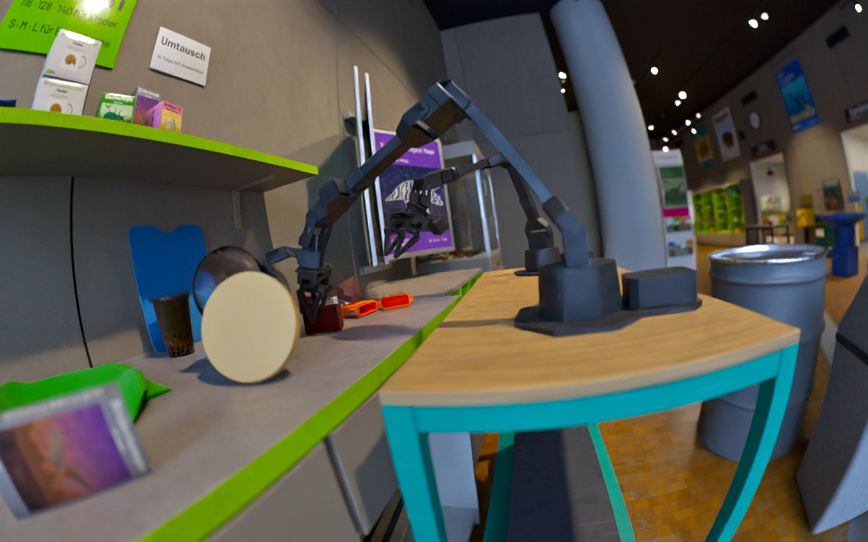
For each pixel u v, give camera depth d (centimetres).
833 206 279.0
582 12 345.9
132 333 49.6
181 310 50.0
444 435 95.1
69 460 8.5
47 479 5.8
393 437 30.3
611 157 369.3
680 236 387.2
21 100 16.6
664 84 618.2
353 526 28.4
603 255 445.5
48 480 5.9
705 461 87.7
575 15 352.5
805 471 40.7
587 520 63.8
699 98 667.4
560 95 406.2
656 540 62.0
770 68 366.1
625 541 57.9
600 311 40.5
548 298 45.0
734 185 682.4
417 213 83.5
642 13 357.5
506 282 97.1
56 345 29.8
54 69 18.1
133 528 8.5
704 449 95.1
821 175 305.7
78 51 22.1
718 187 735.4
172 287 59.5
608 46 344.7
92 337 39.1
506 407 27.4
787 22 206.8
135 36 43.2
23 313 22.7
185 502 12.8
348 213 151.0
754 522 43.7
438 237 200.1
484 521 96.1
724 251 117.5
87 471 9.6
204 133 73.0
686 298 37.6
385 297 83.0
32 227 25.9
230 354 35.9
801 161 365.3
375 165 55.5
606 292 41.0
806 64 239.2
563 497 76.2
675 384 23.4
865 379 23.1
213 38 70.4
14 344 19.1
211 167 62.1
